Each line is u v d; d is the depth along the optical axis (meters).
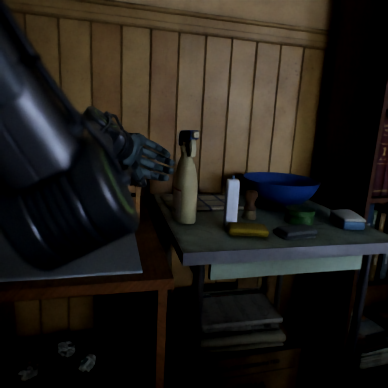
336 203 1.278
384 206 1.365
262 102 1.285
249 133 1.303
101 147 0.297
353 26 1.185
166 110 1.201
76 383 1.039
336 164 1.277
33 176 0.265
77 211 0.273
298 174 1.395
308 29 1.255
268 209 1.108
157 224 1.289
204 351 1.097
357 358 1.328
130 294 1.327
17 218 0.268
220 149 1.285
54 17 1.050
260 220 0.981
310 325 1.448
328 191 1.325
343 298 1.242
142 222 0.903
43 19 1.043
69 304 1.273
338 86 1.264
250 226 0.849
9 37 0.233
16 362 1.111
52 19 1.049
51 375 1.065
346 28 1.220
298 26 1.245
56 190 0.271
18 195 0.272
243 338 1.119
